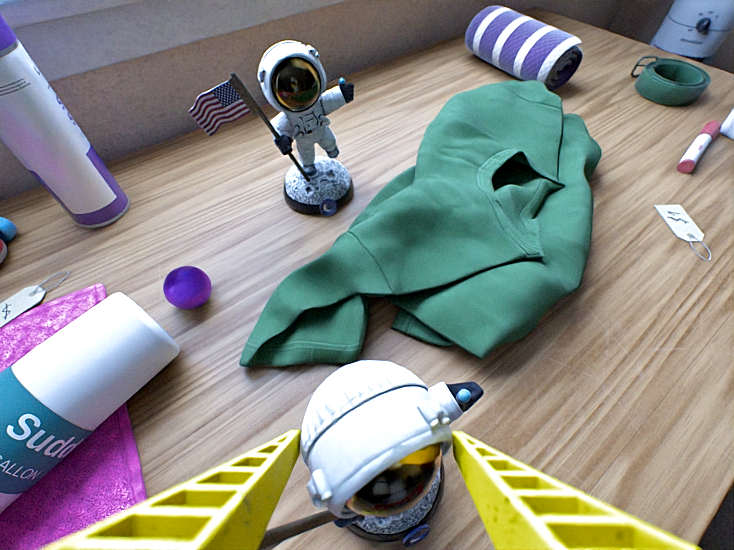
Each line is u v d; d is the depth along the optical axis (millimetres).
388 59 726
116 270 389
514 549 84
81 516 255
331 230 423
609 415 298
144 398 308
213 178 480
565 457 280
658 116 566
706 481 270
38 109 326
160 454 282
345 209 444
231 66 552
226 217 436
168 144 526
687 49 853
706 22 792
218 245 410
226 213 440
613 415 298
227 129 548
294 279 337
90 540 69
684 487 268
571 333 343
